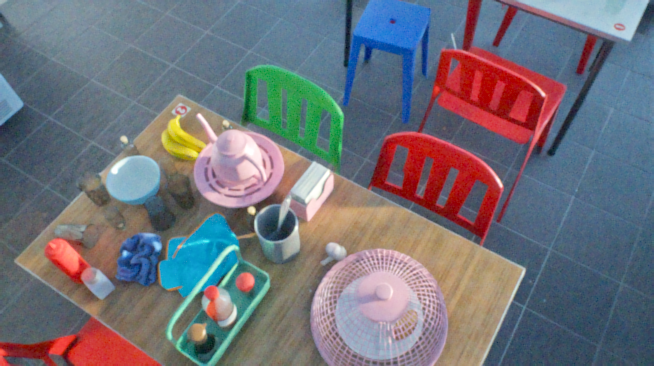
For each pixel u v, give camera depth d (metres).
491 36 2.944
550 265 2.230
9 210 2.420
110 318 1.374
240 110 2.702
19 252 2.309
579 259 2.242
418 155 1.622
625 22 1.909
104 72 2.857
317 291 1.341
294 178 1.588
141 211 1.539
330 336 1.237
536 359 2.031
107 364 1.622
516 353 2.045
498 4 3.079
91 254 1.470
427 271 1.335
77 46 2.965
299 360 1.310
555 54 2.864
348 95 2.638
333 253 1.406
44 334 2.118
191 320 1.368
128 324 1.365
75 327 2.131
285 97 2.741
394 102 2.710
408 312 1.326
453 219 1.718
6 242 2.335
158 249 1.443
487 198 1.580
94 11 3.114
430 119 2.648
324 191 1.504
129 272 1.418
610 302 2.143
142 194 1.556
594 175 2.458
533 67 2.818
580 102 2.206
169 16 3.079
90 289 1.351
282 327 1.354
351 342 1.312
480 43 2.917
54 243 1.302
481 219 1.646
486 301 1.379
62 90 2.796
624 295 2.156
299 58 2.884
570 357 2.033
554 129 2.601
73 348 1.646
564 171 2.473
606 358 2.028
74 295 1.409
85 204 1.555
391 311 1.208
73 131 2.654
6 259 2.292
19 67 2.889
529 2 1.974
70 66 2.886
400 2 2.434
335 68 2.841
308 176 1.466
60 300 2.191
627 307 2.130
